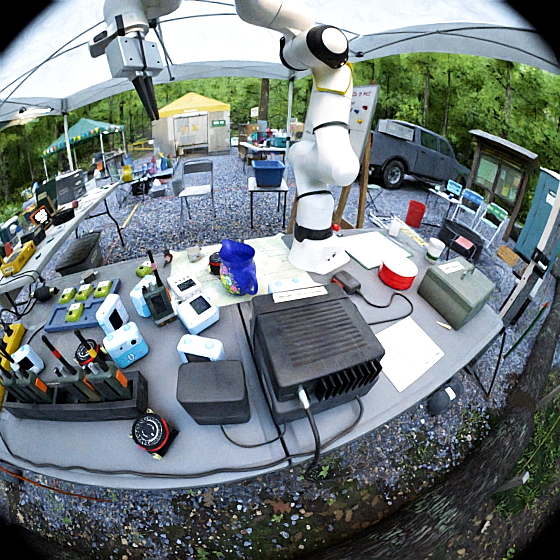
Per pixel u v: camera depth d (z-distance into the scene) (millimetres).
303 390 307
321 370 310
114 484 218
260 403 396
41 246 859
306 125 1727
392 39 741
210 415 314
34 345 389
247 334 533
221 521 597
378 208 3597
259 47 1576
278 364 316
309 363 319
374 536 416
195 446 316
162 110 6015
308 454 316
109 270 690
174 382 411
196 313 506
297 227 678
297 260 731
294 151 582
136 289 489
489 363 1208
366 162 1349
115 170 3253
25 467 135
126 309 553
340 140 470
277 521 602
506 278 2245
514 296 621
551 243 531
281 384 292
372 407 388
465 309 501
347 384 307
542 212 2155
